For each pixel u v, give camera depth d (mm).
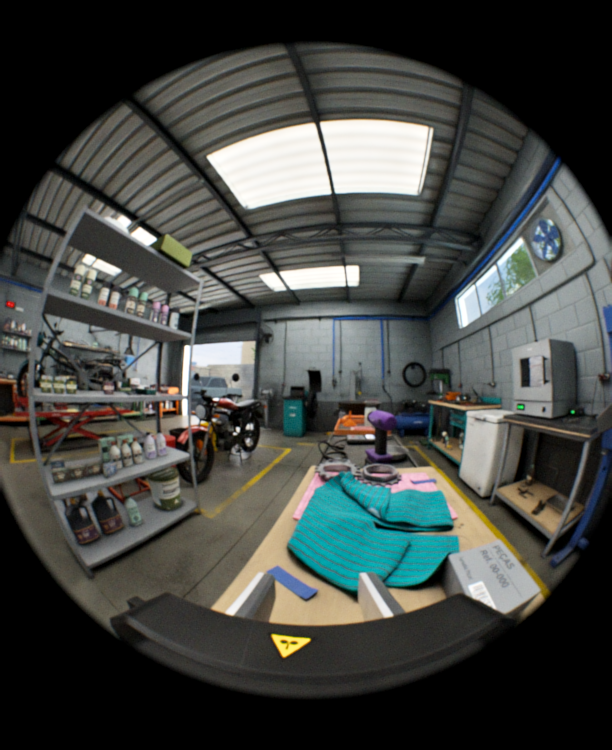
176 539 912
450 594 90
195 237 2497
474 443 1650
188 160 1084
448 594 93
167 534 928
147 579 447
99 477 619
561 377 680
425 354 4625
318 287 4542
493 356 2050
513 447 1224
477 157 721
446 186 1273
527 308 1260
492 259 1713
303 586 161
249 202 2065
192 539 971
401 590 133
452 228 2044
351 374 4860
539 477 888
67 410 1488
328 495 409
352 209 2136
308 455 3225
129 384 4237
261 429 5003
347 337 5087
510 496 910
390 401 4740
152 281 1280
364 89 414
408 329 4765
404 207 1897
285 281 4266
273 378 5423
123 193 1119
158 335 1277
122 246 756
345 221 2395
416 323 4724
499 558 91
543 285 928
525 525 615
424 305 4701
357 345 5018
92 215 404
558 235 498
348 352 5057
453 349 3369
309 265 3616
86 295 586
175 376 6164
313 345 5258
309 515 309
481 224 1679
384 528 283
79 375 1810
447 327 3590
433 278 3552
